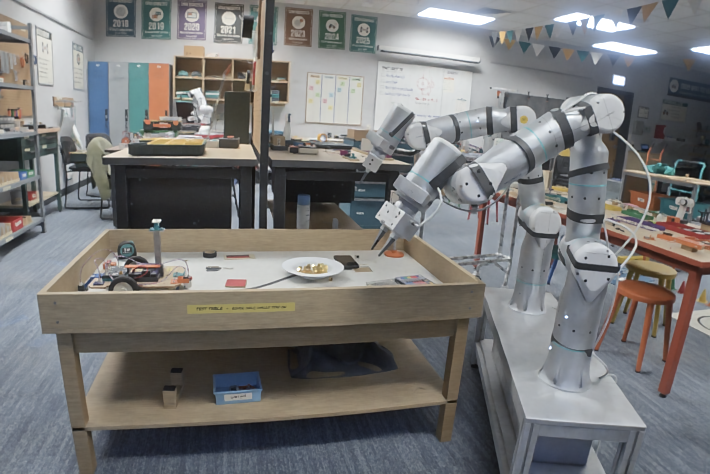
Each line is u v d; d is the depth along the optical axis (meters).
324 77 7.697
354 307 1.384
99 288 1.330
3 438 1.439
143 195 1.985
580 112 1.119
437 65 8.137
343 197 3.005
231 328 1.304
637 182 4.741
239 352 1.829
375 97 8.001
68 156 4.988
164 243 1.887
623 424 1.123
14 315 2.328
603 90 9.208
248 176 2.033
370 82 7.924
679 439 1.675
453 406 1.611
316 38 7.507
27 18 4.403
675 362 1.914
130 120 6.700
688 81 9.633
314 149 2.371
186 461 1.447
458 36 8.091
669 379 1.933
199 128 7.021
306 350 1.709
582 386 1.275
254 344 1.376
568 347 1.264
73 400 1.263
